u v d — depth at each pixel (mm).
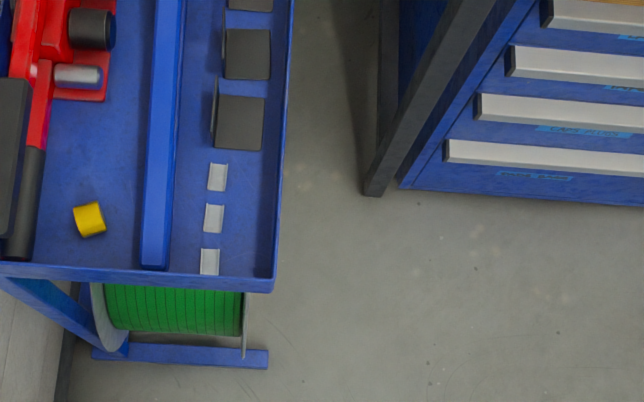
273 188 732
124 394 1425
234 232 714
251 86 762
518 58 982
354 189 1596
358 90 1668
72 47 722
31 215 677
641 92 1097
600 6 869
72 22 707
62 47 701
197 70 762
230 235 713
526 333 1537
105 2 763
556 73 986
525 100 1129
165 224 674
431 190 1567
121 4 776
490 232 1597
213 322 1064
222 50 722
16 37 660
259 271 705
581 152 1318
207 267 701
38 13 670
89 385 1424
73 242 697
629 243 1620
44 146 706
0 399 1031
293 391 1457
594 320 1560
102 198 712
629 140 1268
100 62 746
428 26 1379
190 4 784
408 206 1596
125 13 774
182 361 1425
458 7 884
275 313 1500
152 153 685
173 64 703
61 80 714
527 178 1470
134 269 695
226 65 764
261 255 710
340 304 1518
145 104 745
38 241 694
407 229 1581
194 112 748
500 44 987
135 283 683
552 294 1568
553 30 948
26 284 752
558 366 1523
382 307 1525
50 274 661
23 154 638
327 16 1718
